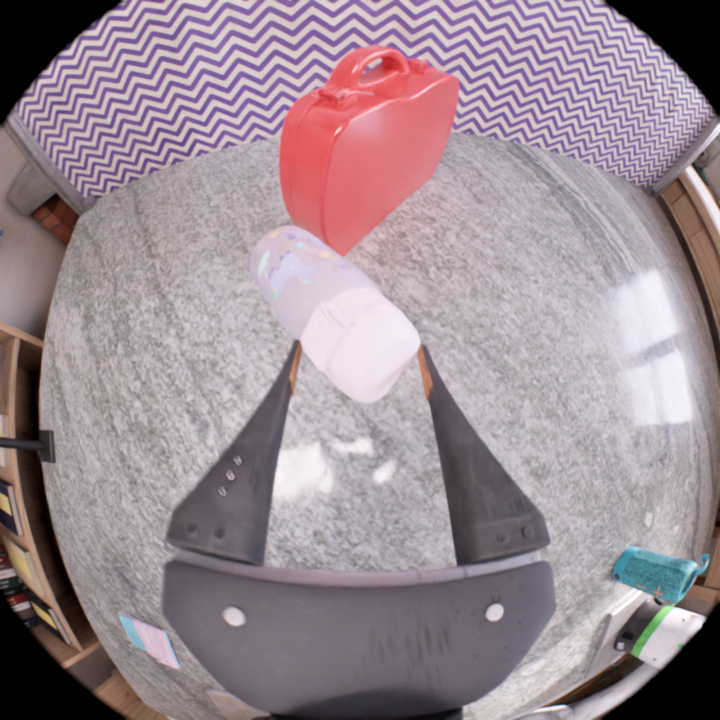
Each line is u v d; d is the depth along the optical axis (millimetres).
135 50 150
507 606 59
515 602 60
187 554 73
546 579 66
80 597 231
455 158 455
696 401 367
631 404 361
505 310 385
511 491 95
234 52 245
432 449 341
